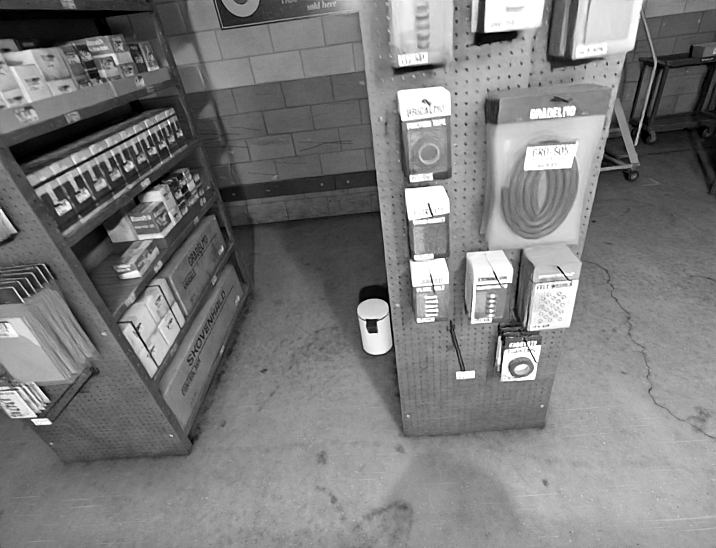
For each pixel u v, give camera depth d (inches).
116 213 67.34
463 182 42.54
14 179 42.01
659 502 55.06
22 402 57.13
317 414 74.22
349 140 132.50
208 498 63.02
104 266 67.51
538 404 63.21
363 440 68.55
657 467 59.01
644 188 137.15
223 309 90.95
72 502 65.10
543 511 55.81
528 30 34.72
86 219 52.12
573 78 36.83
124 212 68.02
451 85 37.21
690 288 91.36
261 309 104.03
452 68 36.41
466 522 55.78
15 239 45.78
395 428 69.80
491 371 58.93
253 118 128.68
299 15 112.71
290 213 147.55
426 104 34.18
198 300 79.76
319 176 138.95
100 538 59.77
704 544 50.37
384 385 78.19
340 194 143.34
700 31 161.80
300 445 69.13
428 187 42.35
